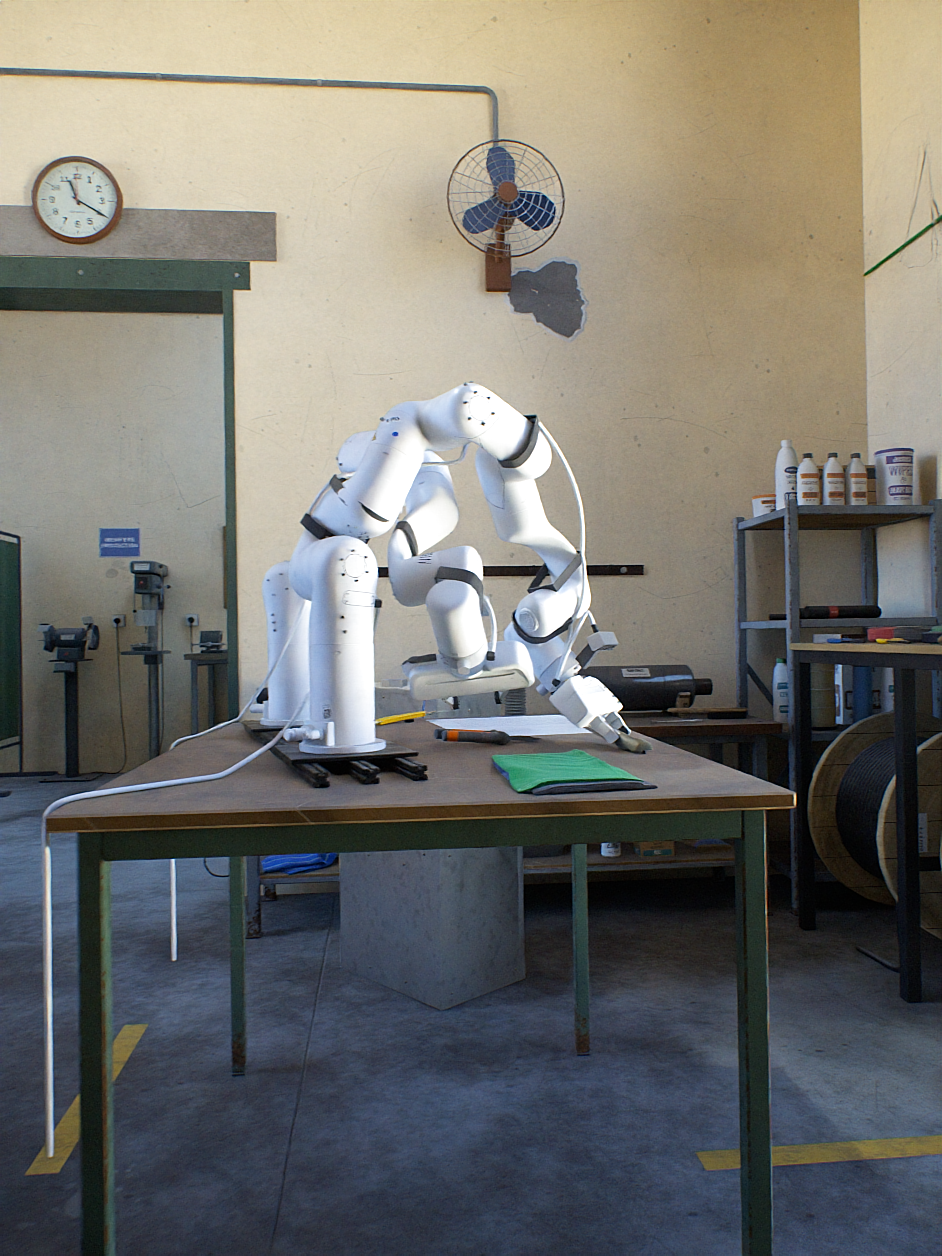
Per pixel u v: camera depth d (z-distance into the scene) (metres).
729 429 3.667
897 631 2.755
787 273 3.696
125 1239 1.490
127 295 3.521
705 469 3.657
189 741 1.728
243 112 3.509
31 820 5.013
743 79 3.688
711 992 2.473
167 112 3.484
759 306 3.684
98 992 1.042
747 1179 1.112
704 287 3.664
